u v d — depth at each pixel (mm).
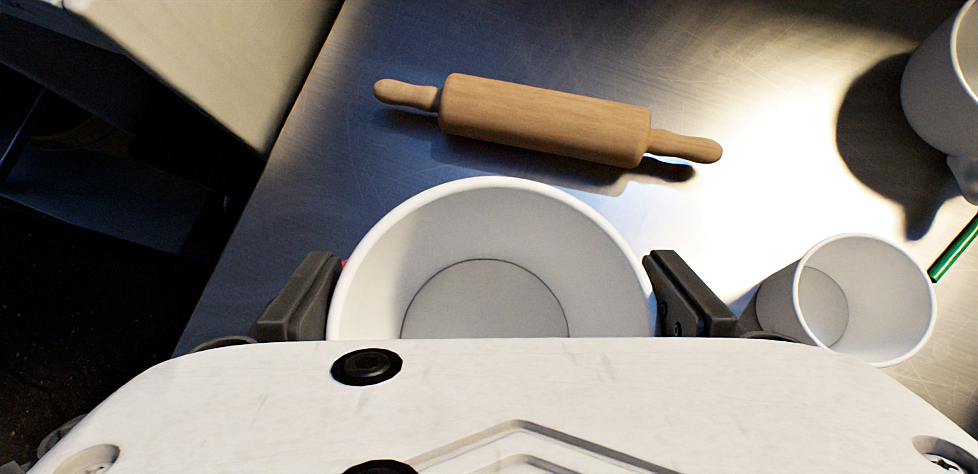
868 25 416
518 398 62
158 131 795
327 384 65
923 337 301
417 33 438
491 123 380
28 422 1252
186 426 59
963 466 57
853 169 395
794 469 53
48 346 1284
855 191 392
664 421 59
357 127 425
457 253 184
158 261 1025
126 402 64
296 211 415
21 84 715
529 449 54
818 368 69
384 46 437
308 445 56
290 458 54
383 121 425
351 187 416
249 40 453
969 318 371
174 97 804
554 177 408
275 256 409
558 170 408
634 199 401
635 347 73
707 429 58
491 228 163
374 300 150
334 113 429
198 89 419
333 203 414
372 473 51
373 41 439
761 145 403
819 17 420
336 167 420
